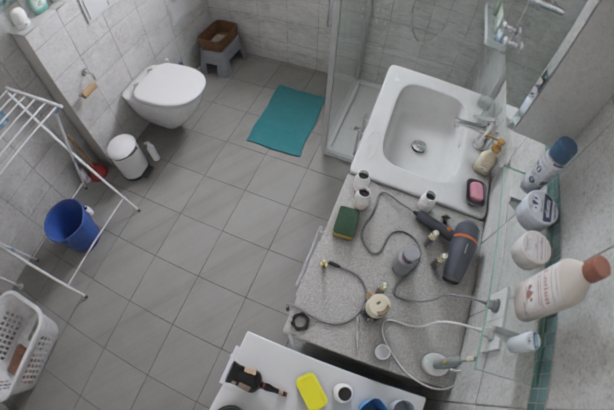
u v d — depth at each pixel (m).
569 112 0.587
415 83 1.368
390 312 0.917
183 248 1.900
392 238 1.029
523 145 0.920
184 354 1.610
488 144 1.215
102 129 1.928
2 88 1.316
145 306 1.723
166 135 2.312
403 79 1.376
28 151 1.603
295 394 0.814
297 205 2.056
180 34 2.298
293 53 2.607
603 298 0.407
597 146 0.535
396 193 1.109
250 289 1.796
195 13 2.353
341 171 2.185
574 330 0.448
